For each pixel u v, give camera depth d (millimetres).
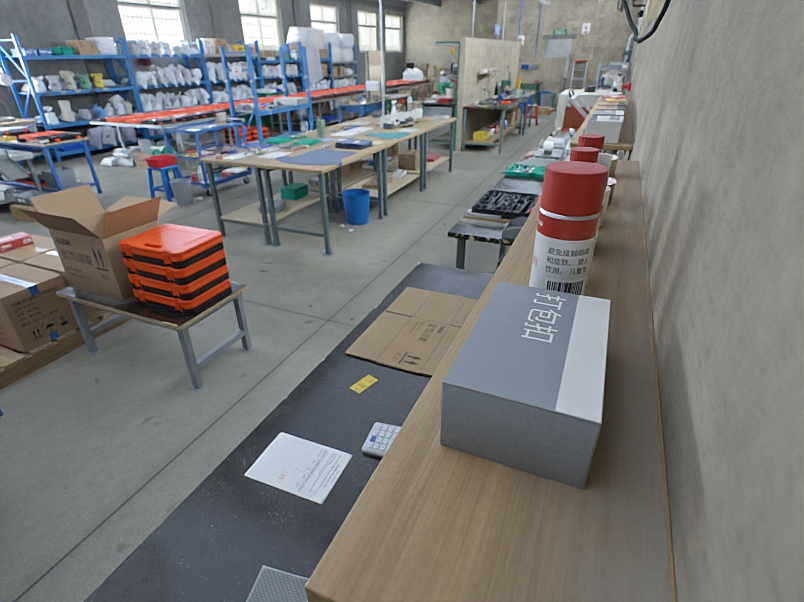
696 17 750
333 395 1308
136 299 2547
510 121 10526
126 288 2592
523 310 465
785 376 204
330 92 12163
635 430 411
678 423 364
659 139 945
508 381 365
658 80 1295
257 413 2402
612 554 310
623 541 319
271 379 2653
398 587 293
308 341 3000
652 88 1481
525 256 765
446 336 1558
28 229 5074
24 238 3233
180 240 2414
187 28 11089
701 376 328
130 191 6462
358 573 302
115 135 9239
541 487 359
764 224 266
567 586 292
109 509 1903
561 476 359
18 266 2935
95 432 2297
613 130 2008
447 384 365
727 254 325
